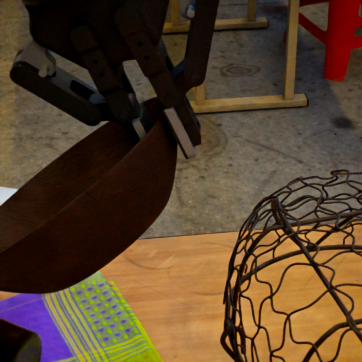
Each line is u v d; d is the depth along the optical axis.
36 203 0.680
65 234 0.527
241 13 3.235
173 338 0.770
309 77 2.828
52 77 0.546
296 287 0.824
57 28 0.524
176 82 0.546
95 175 0.680
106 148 0.679
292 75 2.615
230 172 2.387
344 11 2.719
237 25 3.105
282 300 0.809
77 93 0.565
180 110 0.555
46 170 0.688
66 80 0.554
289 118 2.619
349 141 2.512
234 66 2.892
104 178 0.524
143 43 0.522
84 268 0.556
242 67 2.886
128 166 0.533
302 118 2.618
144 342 0.747
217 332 0.776
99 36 0.526
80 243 0.536
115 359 0.735
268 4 3.301
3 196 1.087
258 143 2.506
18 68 0.535
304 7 3.277
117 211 0.538
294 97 2.667
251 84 2.791
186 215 2.230
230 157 2.448
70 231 0.527
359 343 0.763
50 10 0.518
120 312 0.772
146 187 0.550
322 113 2.642
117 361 0.733
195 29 0.523
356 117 2.621
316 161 2.429
